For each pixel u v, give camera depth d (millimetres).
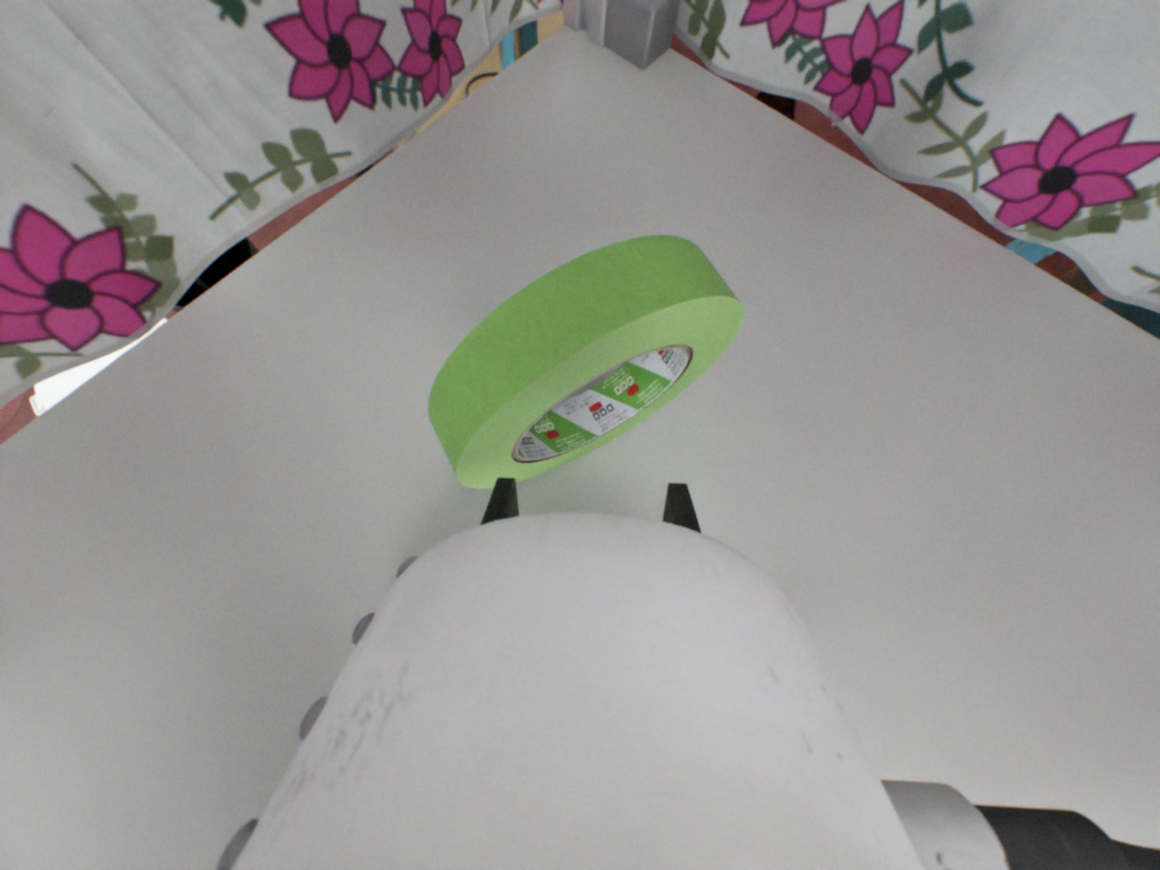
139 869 162
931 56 236
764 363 238
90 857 162
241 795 170
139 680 180
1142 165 220
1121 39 199
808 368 239
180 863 163
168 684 180
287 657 185
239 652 185
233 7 179
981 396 238
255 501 204
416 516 205
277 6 187
